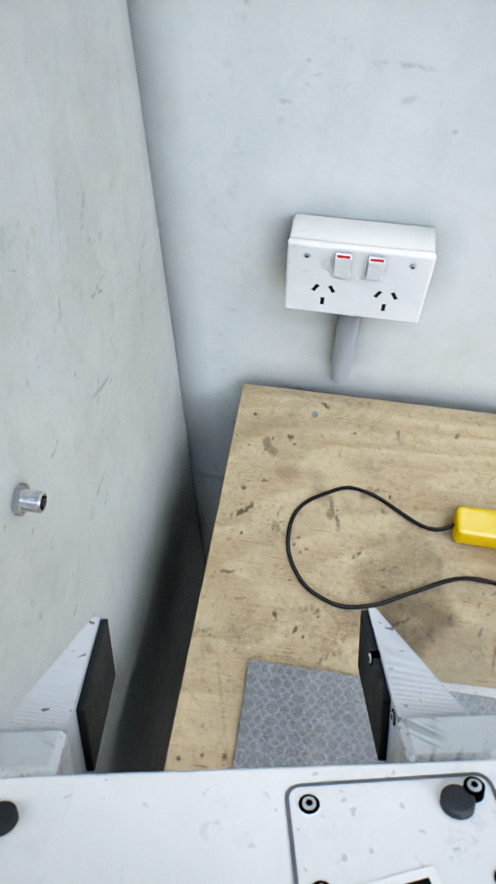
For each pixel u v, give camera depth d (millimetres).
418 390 733
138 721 772
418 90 473
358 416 722
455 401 739
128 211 498
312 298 593
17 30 306
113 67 431
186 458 860
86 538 498
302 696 563
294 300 598
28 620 407
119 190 472
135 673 724
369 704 180
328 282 576
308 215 566
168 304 658
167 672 925
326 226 559
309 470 685
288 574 624
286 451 697
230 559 632
